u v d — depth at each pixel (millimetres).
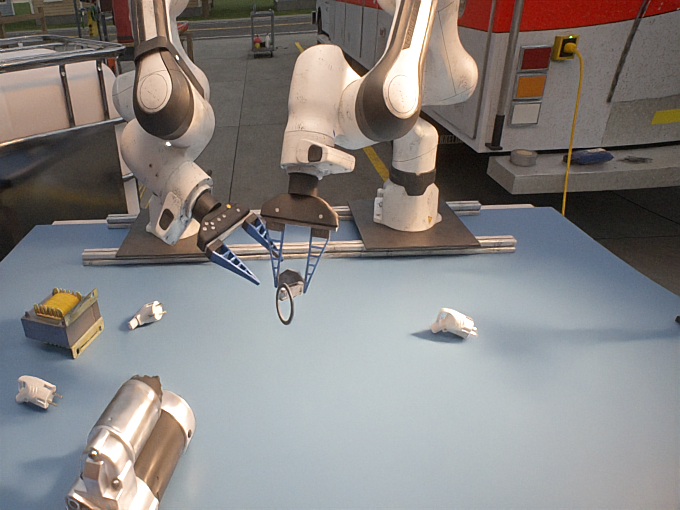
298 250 1224
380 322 988
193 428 719
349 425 764
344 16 6560
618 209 3233
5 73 1682
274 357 911
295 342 945
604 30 2383
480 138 2610
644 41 2393
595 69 2454
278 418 783
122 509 552
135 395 605
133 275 1209
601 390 799
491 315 989
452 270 1147
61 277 1221
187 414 705
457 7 1019
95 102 1826
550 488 654
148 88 707
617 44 2408
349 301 1058
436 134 1187
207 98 1193
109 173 1904
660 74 2453
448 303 1033
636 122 2557
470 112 2692
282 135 5331
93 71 1827
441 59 1069
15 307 1113
